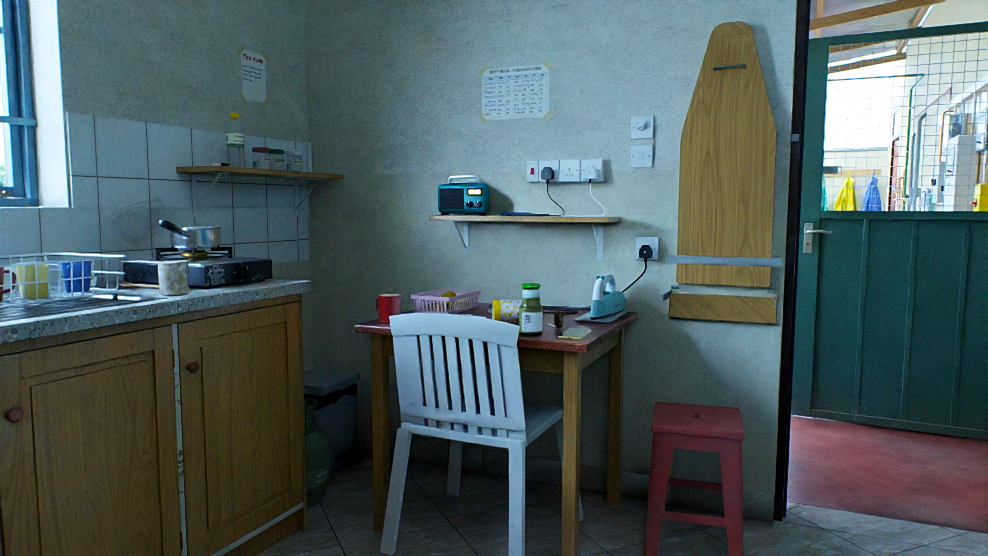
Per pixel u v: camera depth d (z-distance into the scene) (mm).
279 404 2355
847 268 3726
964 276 3481
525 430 2180
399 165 3113
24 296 1679
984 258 3441
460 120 2973
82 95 2267
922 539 2459
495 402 2188
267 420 2305
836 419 3801
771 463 2591
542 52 2801
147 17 2475
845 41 3623
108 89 2350
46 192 2276
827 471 3091
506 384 2159
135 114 2448
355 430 3328
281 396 2363
